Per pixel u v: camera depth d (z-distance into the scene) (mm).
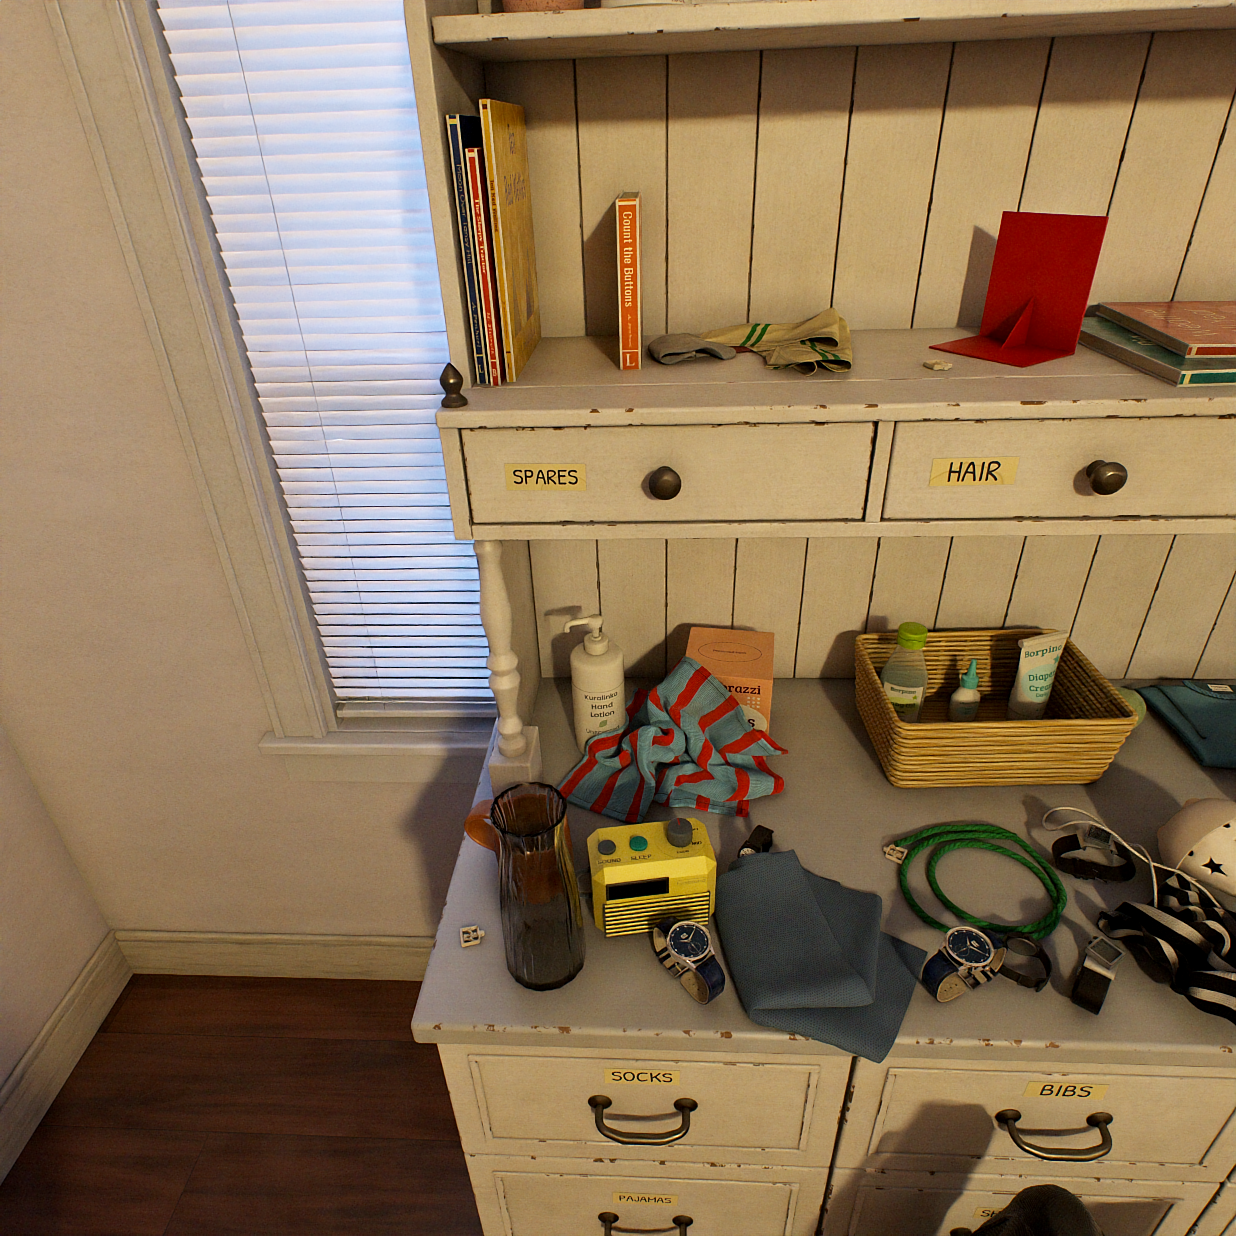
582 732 1051
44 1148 1531
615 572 1128
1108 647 1149
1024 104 825
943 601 1125
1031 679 1045
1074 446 709
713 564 1114
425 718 1485
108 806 1595
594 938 827
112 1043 1708
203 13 934
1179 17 672
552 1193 935
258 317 1112
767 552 1100
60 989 1645
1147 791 980
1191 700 1083
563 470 745
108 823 1619
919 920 832
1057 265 799
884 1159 859
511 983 786
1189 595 1101
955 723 932
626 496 755
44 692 1453
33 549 1300
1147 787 986
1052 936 811
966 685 1070
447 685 1421
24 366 1146
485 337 779
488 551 808
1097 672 1008
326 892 1693
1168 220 872
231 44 951
